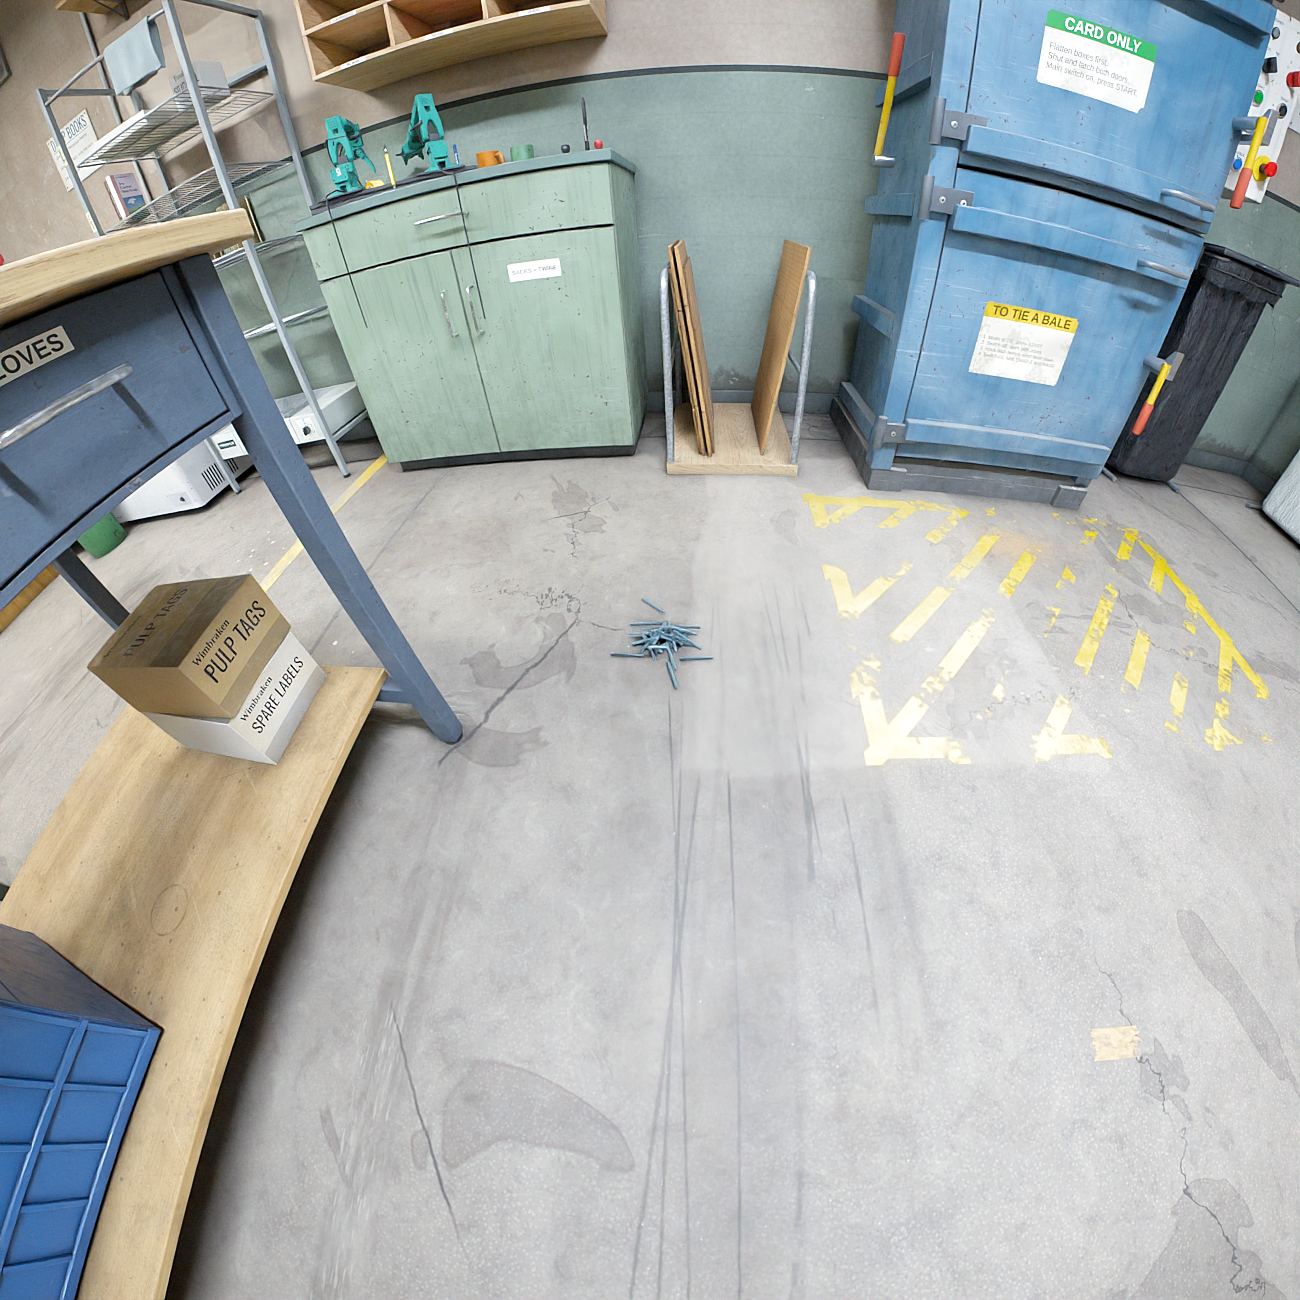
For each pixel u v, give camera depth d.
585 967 0.618
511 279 1.175
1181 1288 0.208
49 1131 0.202
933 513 1.352
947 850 0.695
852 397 1.567
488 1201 0.404
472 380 1.418
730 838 0.744
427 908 0.675
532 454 1.687
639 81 1.042
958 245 0.878
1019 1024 0.504
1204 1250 0.229
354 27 0.752
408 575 1.262
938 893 0.651
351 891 0.688
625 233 1.216
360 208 0.984
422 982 0.598
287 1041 0.518
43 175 0.894
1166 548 1.228
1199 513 1.393
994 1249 0.317
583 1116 0.483
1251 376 1.323
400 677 0.723
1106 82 0.517
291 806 0.597
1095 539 1.259
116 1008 0.349
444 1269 0.340
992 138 0.663
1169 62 0.434
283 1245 0.326
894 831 0.728
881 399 1.248
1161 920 0.552
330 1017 0.551
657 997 0.588
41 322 0.176
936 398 1.186
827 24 0.858
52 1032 0.244
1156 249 0.746
